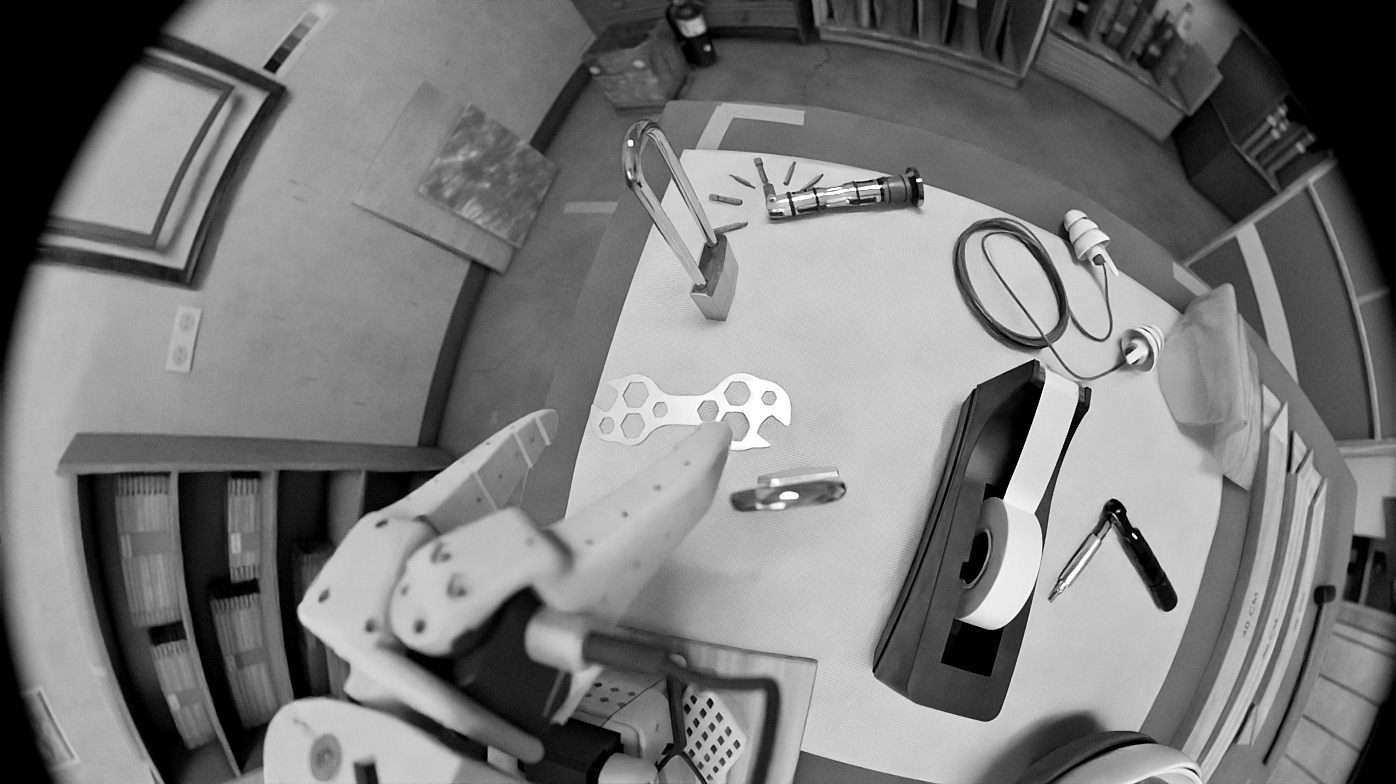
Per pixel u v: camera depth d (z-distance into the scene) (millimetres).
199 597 541
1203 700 131
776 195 215
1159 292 153
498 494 115
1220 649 132
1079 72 576
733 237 238
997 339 198
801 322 229
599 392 265
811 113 219
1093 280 173
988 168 188
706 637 251
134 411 278
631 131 104
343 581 59
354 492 944
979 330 201
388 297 1026
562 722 83
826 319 225
